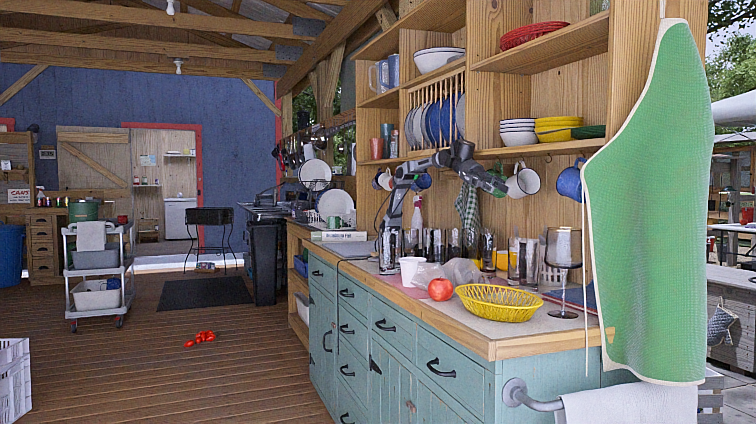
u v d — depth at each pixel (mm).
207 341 3934
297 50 6323
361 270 1942
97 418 2698
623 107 1196
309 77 5790
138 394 2987
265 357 3577
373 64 3024
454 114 2071
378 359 1858
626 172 1173
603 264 1205
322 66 5235
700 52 1267
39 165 7527
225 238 8494
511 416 1153
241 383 3130
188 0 5863
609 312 1213
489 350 1099
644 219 1136
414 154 2335
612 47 1179
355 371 2134
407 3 3093
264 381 3159
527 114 1897
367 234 2863
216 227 8433
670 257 1103
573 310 1357
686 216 1101
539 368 1172
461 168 1662
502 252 1993
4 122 7334
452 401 1325
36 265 5965
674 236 1102
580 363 1212
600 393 1115
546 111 1819
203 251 8369
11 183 6296
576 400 1087
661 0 1126
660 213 1113
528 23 1873
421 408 1511
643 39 1203
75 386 3113
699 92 1104
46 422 2662
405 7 3122
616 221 1195
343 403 2323
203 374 3278
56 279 6100
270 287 4990
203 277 6448
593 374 1228
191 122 8200
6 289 5830
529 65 1722
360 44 4492
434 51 2153
